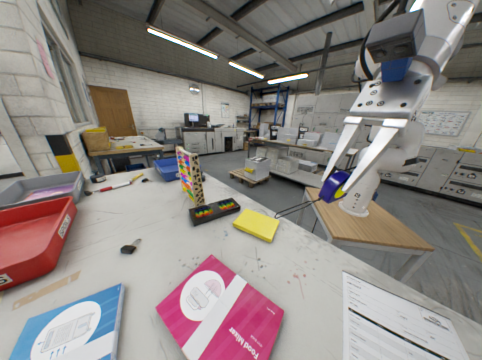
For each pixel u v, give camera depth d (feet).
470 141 10.162
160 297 0.880
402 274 1.627
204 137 15.147
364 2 6.921
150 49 12.039
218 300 0.841
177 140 13.554
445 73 10.269
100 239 1.271
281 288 0.979
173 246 1.267
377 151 0.573
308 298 0.923
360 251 4.427
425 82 0.489
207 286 0.915
